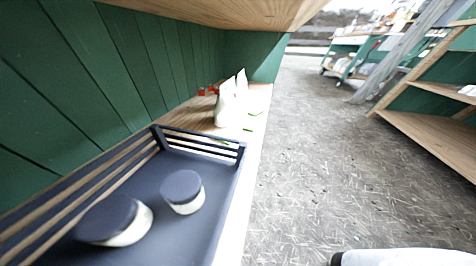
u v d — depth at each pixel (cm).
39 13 24.0
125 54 39.4
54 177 31.9
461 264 21.6
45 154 29.5
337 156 82.5
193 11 36.9
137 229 21.3
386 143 95.5
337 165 76.3
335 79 267.1
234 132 52.5
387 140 98.6
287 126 109.9
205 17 46.2
